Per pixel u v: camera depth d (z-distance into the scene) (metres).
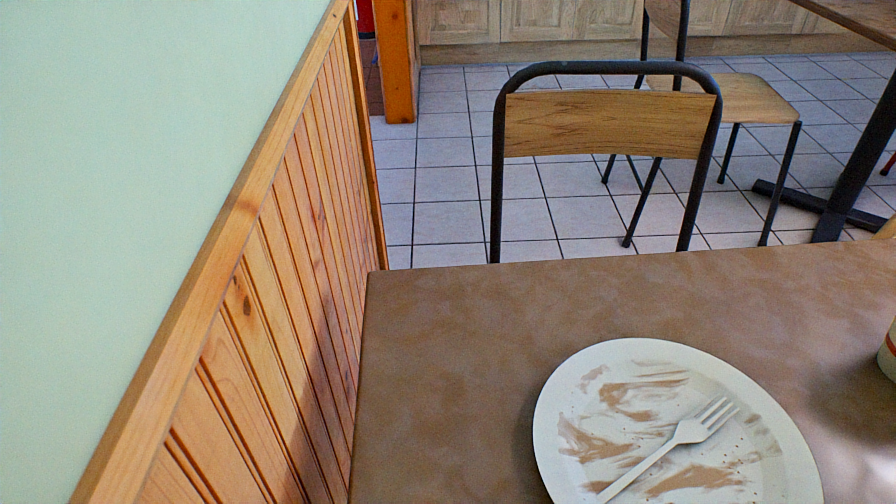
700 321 0.547
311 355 0.540
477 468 0.430
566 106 0.891
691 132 0.898
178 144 0.285
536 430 0.438
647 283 0.592
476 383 0.494
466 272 0.612
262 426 0.394
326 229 0.630
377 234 1.049
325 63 0.659
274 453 0.418
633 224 1.716
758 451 0.431
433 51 2.987
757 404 0.455
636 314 0.556
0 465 0.165
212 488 0.311
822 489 0.394
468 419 0.465
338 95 0.733
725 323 0.544
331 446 0.613
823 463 0.427
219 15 0.345
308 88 0.507
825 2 1.401
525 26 2.862
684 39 1.351
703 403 0.467
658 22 1.465
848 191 1.783
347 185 0.775
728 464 0.424
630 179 2.095
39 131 0.187
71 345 0.199
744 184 2.052
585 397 0.473
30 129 0.183
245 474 0.359
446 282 0.599
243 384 0.362
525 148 0.936
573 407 0.462
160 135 0.267
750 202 1.962
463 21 2.828
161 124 0.269
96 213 0.216
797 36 3.006
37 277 0.183
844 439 0.442
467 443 0.447
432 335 0.540
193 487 0.287
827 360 0.505
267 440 0.404
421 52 2.988
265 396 0.406
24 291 0.177
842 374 0.492
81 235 0.206
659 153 0.932
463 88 2.806
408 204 1.994
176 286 0.277
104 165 0.222
